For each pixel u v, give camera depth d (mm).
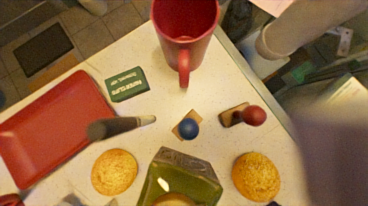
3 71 1211
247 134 202
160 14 149
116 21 1245
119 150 190
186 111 209
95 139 73
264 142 200
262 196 159
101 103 209
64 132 206
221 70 216
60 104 211
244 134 202
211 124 205
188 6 159
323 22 128
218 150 200
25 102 217
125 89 193
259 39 204
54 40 1228
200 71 216
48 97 203
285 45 173
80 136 204
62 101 212
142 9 1254
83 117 208
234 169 183
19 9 1087
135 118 120
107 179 165
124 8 1260
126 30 1231
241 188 171
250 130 203
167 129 206
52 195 198
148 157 202
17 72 1206
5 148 193
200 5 150
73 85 210
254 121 136
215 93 211
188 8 162
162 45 148
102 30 1237
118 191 170
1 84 1196
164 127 207
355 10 110
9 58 1225
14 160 192
